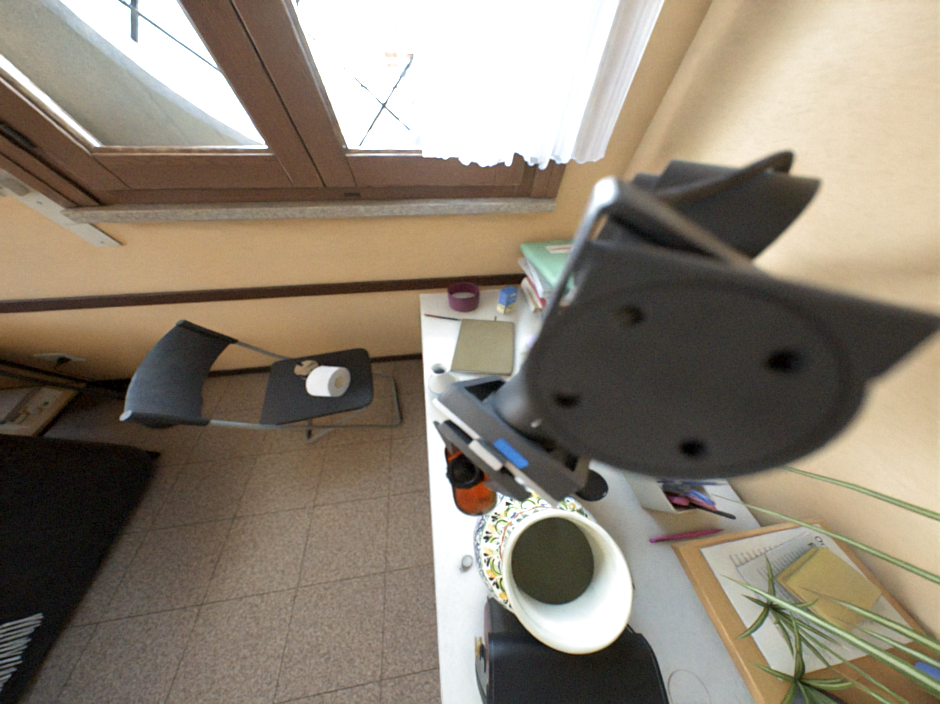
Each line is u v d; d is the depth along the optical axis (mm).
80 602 867
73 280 793
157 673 773
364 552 975
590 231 61
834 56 329
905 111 287
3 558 713
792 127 376
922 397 304
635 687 280
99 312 926
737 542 374
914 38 276
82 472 889
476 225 795
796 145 375
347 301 1041
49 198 576
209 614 857
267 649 810
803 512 432
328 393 865
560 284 81
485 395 195
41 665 777
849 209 336
